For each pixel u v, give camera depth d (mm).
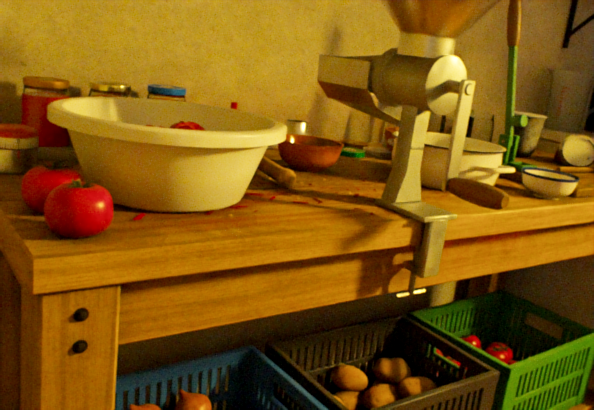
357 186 1001
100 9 1080
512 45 1253
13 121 1046
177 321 702
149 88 1090
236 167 729
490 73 1744
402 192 880
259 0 1256
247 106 1307
